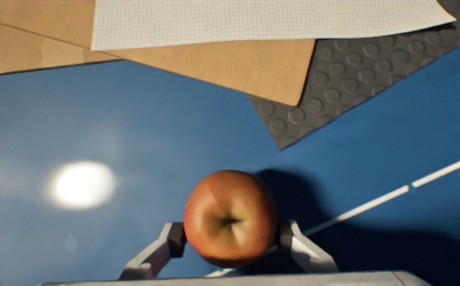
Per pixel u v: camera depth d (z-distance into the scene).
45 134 0.188
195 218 0.112
